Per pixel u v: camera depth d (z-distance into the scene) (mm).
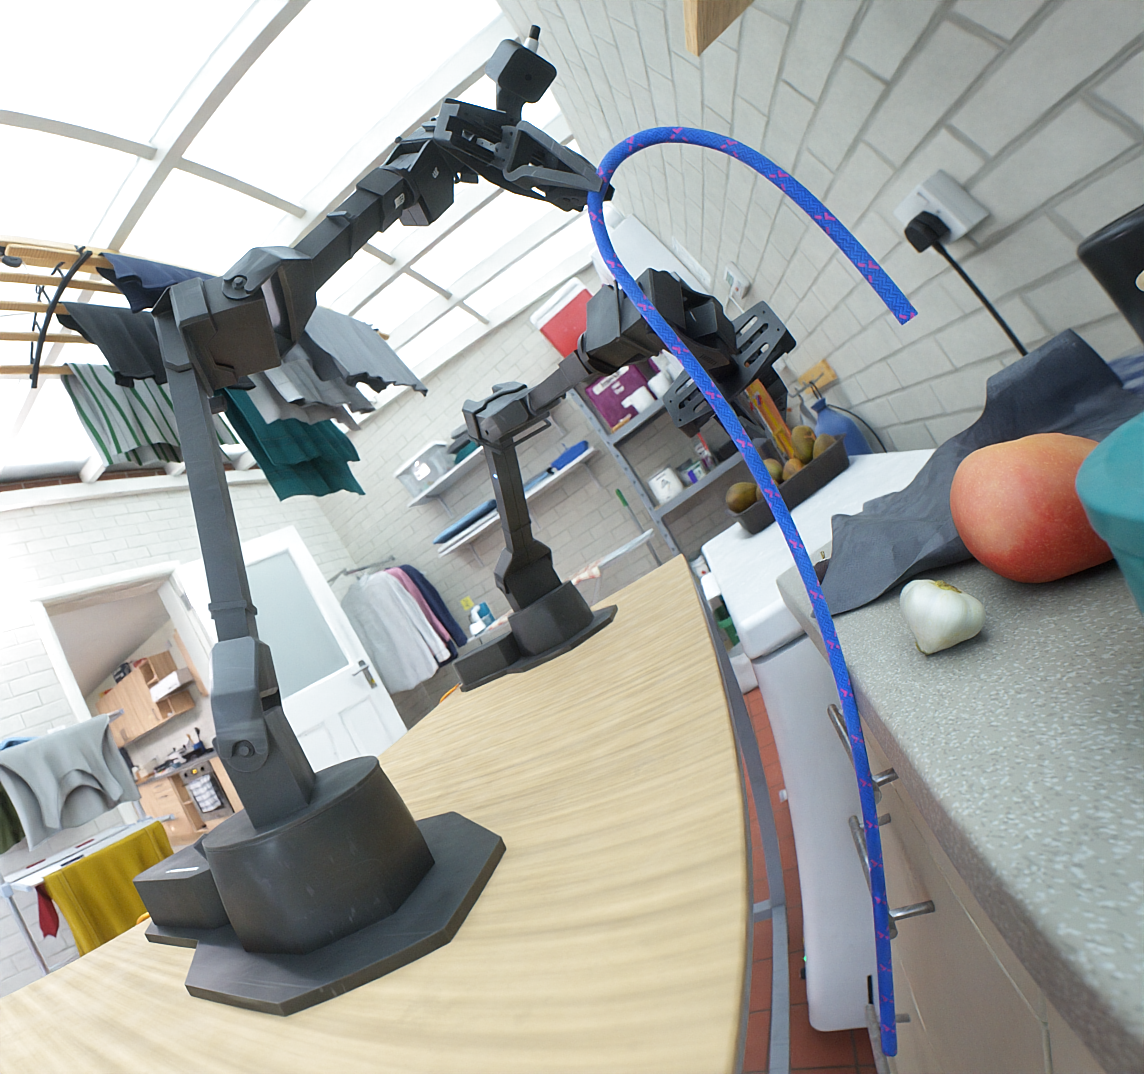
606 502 2253
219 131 1031
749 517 632
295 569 2938
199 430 337
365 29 709
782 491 552
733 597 498
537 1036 102
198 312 317
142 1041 219
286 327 377
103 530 2792
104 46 697
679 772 180
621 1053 72
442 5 596
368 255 1740
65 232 1251
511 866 219
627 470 1851
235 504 3417
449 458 2948
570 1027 96
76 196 1134
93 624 4745
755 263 569
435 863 261
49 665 2290
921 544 103
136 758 7235
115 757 1633
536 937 152
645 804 181
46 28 610
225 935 311
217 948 294
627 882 142
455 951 178
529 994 124
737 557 625
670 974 84
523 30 557
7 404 1992
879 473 282
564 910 156
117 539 2808
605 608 659
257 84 887
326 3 629
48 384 1972
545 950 141
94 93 824
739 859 99
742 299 788
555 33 472
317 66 839
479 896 211
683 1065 52
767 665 381
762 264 539
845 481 385
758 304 190
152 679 5837
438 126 242
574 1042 89
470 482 2904
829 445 440
